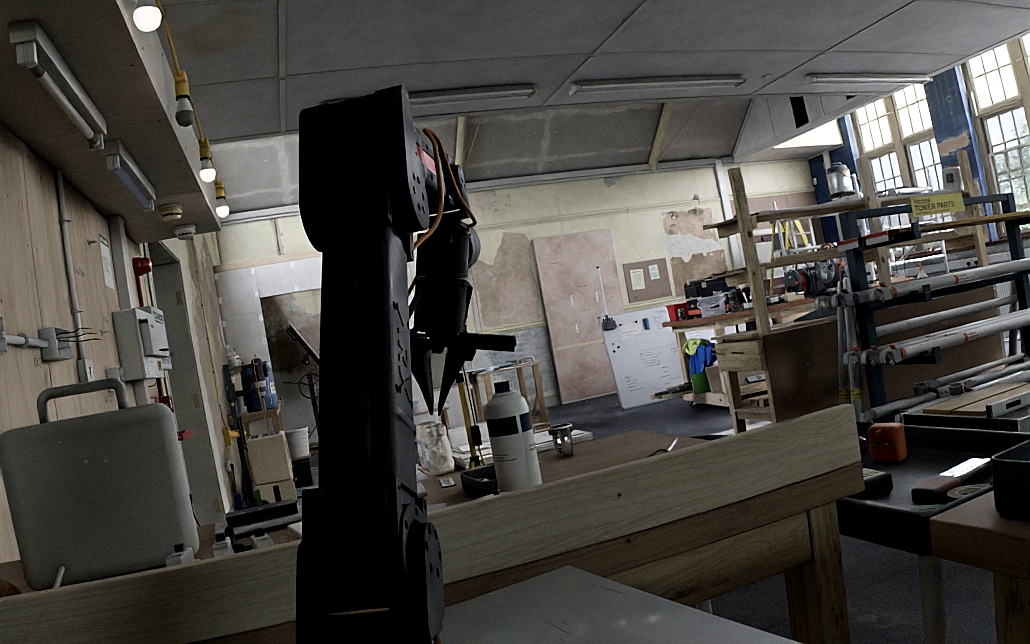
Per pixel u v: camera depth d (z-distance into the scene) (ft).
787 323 13.698
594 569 2.367
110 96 5.792
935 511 2.875
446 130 31.557
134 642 1.945
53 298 6.617
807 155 39.249
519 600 1.987
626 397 28.778
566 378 34.820
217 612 2.021
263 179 30.234
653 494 2.441
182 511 2.855
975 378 10.672
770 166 39.188
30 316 5.867
